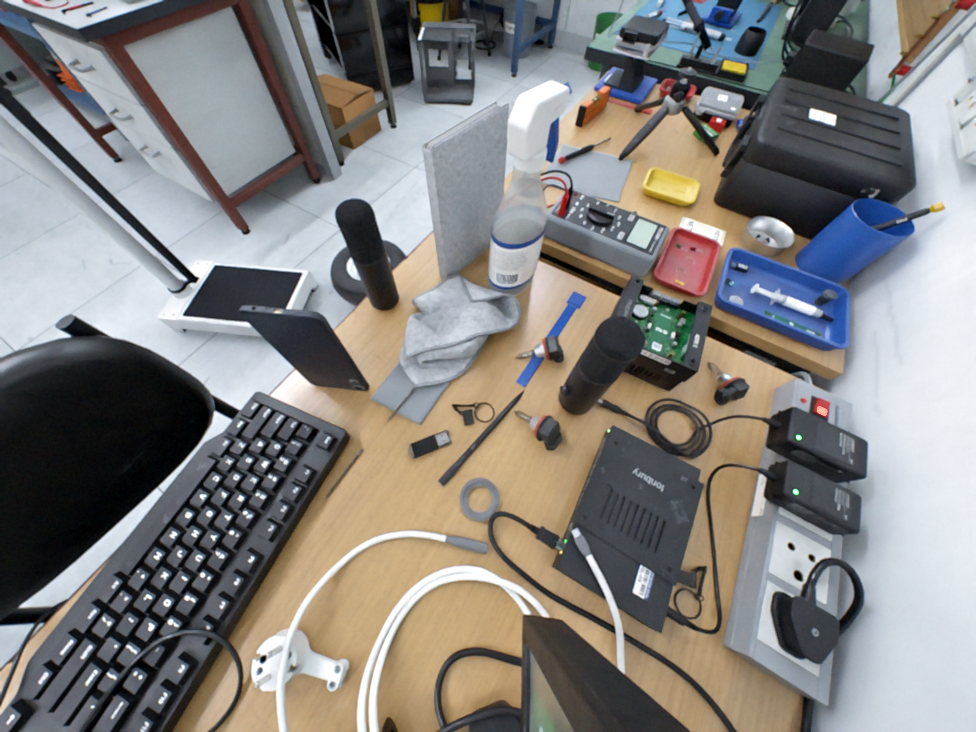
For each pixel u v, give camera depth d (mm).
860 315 497
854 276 554
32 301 1396
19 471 360
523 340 467
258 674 274
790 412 351
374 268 408
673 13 1068
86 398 382
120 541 980
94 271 1482
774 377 446
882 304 468
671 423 413
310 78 1515
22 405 341
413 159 1929
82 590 319
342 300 1428
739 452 397
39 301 1397
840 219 482
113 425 416
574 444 398
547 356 427
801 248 568
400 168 1885
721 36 952
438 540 341
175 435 489
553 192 626
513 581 331
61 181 890
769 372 450
